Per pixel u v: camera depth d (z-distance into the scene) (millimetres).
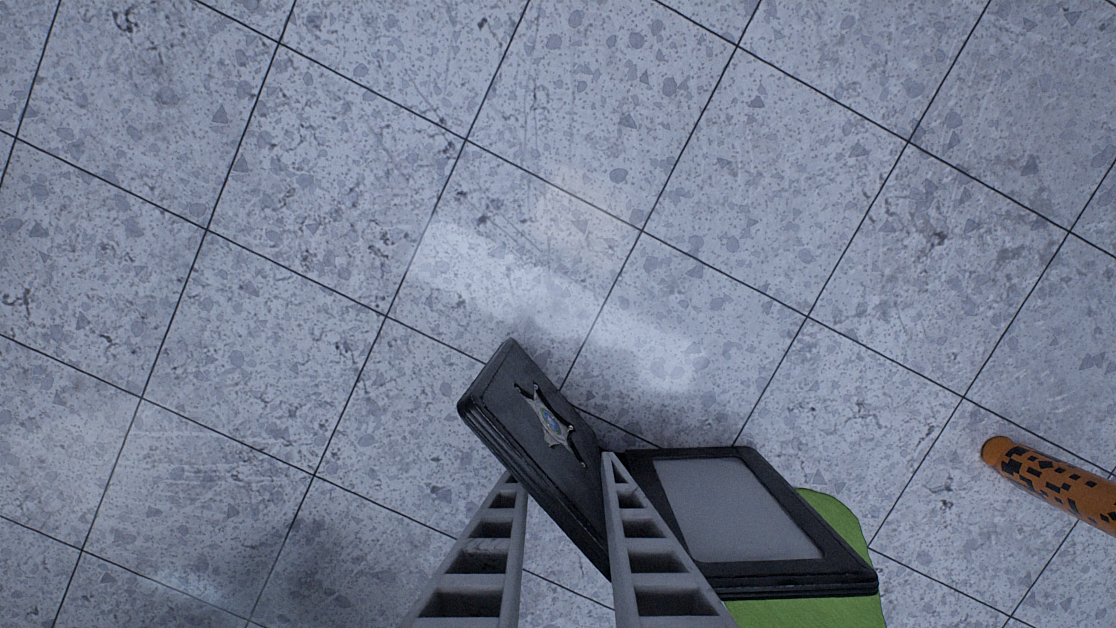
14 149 220
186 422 239
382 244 227
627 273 231
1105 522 191
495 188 224
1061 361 239
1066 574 256
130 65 215
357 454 243
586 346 236
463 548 119
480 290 231
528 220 226
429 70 216
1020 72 219
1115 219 229
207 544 249
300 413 239
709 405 241
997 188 226
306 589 253
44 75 215
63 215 224
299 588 253
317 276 229
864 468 246
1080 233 230
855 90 219
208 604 254
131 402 238
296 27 213
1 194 222
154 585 252
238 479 244
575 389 239
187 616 255
